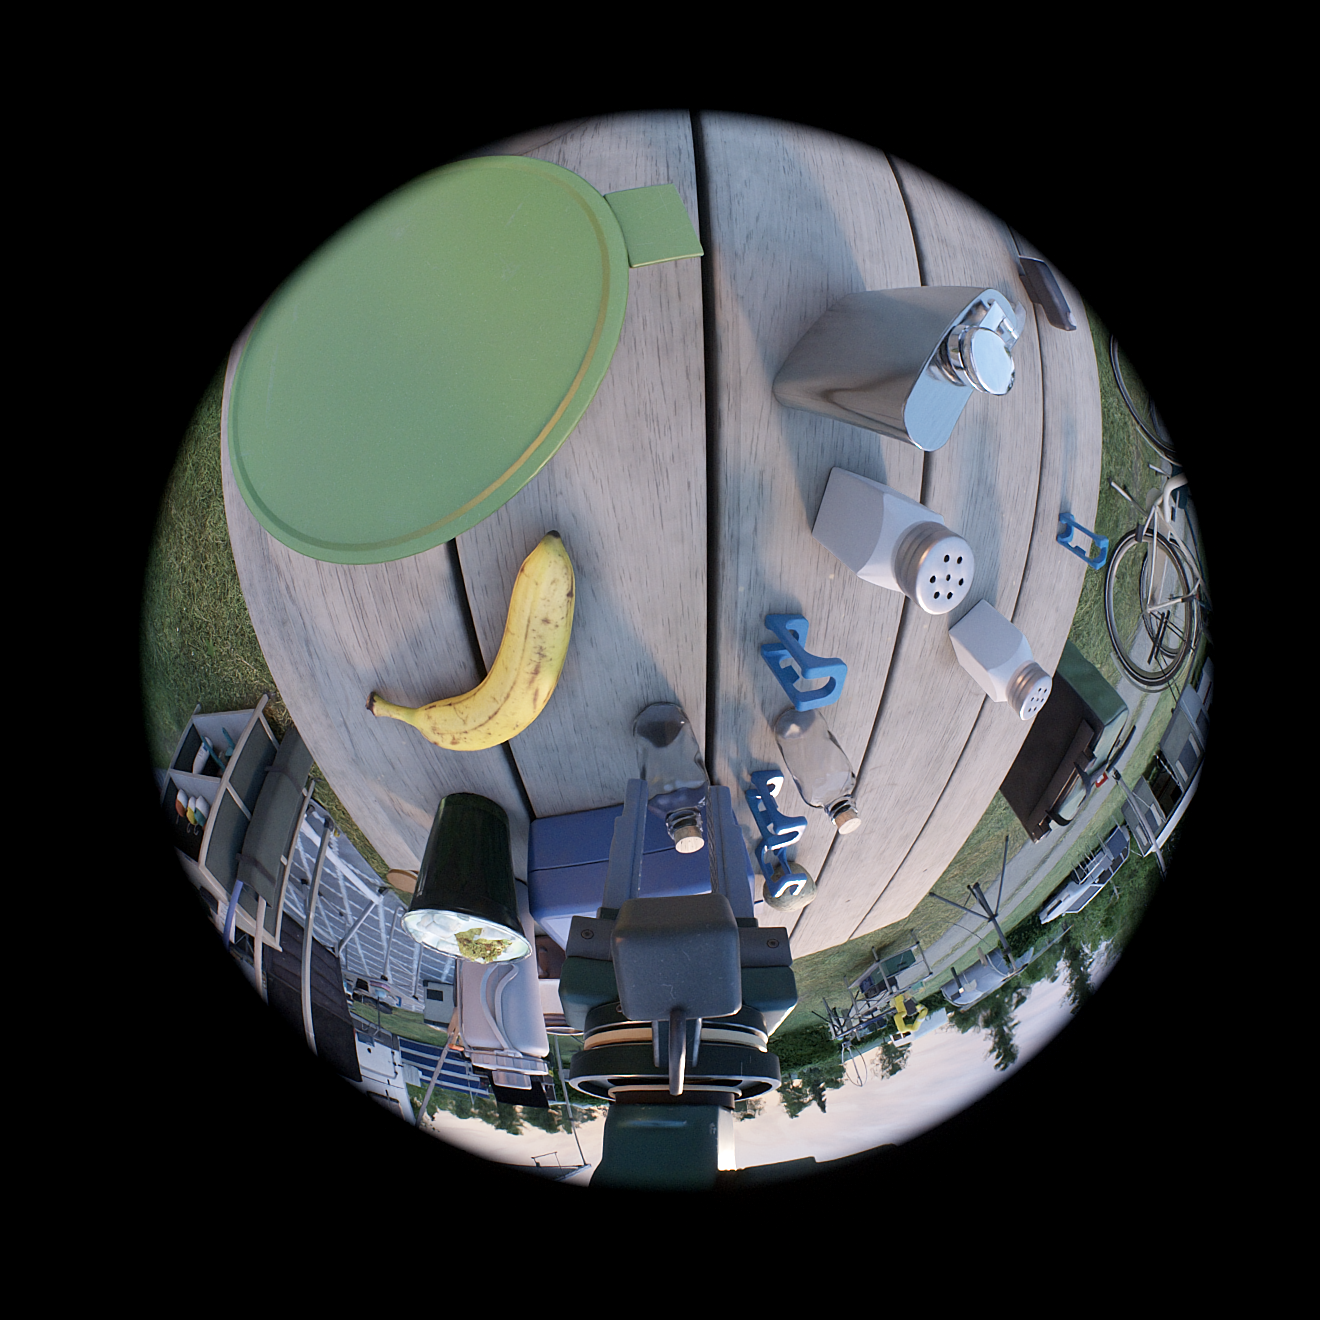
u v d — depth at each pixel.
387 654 0.258
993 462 0.256
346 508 0.108
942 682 0.362
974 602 0.322
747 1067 0.087
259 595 0.467
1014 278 0.161
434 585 0.243
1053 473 0.266
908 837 0.510
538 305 0.092
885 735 0.381
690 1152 0.057
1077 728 0.498
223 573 0.756
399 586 0.238
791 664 0.317
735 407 0.221
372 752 0.296
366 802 0.719
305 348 0.073
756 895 0.500
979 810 0.536
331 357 0.080
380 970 2.321
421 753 0.304
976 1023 28.060
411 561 0.232
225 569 0.761
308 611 0.228
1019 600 0.336
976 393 0.226
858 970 3.779
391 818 0.337
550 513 0.236
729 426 0.226
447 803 0.319
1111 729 0.432
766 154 0.118
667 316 0.188
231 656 0.896
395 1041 2.995
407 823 0.343
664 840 0.325
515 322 0.093
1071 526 0.291
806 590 0.288
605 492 0.235
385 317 0.079
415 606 0.247
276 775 0.899
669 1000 0.070
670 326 0.191
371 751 0.296
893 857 0.533
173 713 0.882
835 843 0.475
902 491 0.261
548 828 0.344
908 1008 3.111
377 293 0.073
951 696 0.375
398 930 1.860
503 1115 28.532
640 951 0.073
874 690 0.348
